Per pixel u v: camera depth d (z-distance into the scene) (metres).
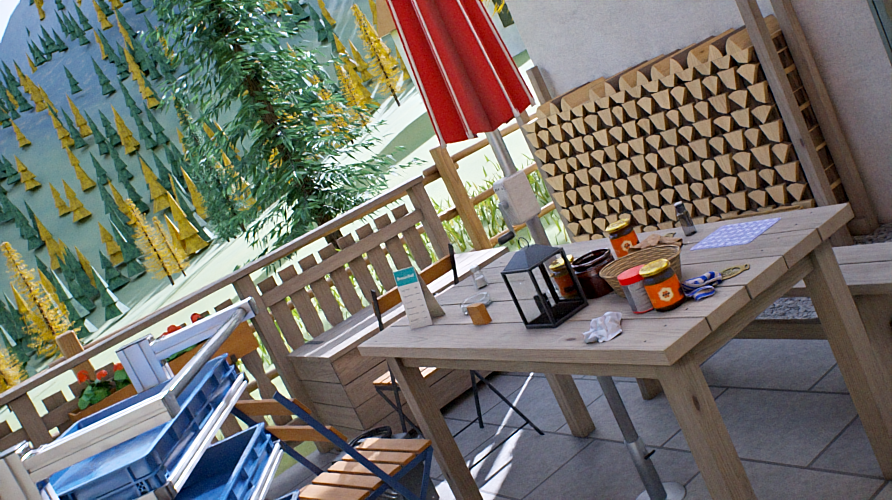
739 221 2.555
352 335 4.319
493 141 2.646
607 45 5.083
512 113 2.539
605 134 4.898
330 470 3.019
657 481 2.819
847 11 3.931
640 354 1.982
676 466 2.996
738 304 2.047
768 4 4.206
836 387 3.019
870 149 4.141
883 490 2.405
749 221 2.513
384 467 2.823
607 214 5.182
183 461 1.622
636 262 2.430
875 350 2.652
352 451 2.674
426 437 3.214
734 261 2.249
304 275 4.746
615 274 2.430
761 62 3.990
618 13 4.918
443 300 3.261
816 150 4.154
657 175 4.752
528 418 3.935
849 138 4.197
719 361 3.618
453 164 5.969
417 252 5.152
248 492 1.879
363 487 2.754
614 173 4.987
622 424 2.791
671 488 2.872
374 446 3.042
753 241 2.331
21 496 1.478
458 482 3.202
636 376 2.153
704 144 4.410
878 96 3.998
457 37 2.553
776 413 3.033
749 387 3.294
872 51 3.926
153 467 1.551
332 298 4.857
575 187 5.332
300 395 4.649
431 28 2.514
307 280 4.752
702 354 2.075
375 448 3.022
